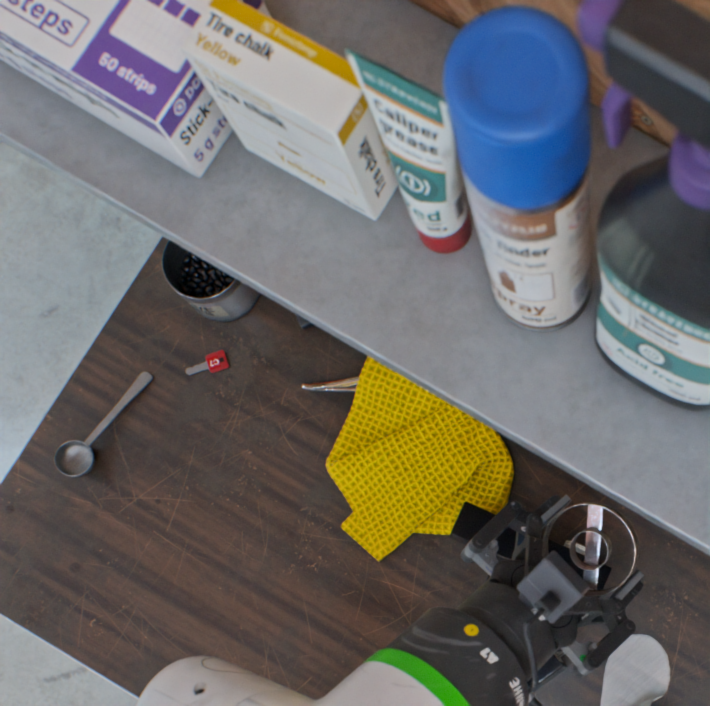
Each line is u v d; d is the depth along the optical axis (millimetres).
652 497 566
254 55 489
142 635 1039
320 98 487
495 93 372
